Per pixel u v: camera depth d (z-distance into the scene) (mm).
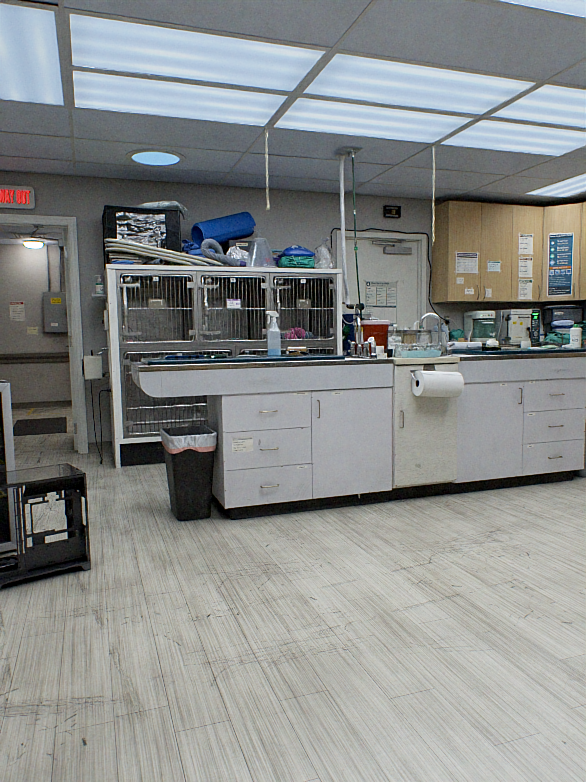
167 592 2511
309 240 6165
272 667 1929
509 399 4003
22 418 8226
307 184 5876
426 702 1732
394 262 6586
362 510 3641
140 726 1646
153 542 3131
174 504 3528
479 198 6608
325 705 1726
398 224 6477
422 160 5127
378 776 1445
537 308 7172
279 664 1946
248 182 5763
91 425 5630
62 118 4021
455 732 1600
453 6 2722
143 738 1596
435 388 3599
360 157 5014
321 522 3420
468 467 3945
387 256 6552
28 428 7250
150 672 1911
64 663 1973
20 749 1561
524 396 4041
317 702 1740
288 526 3358
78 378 5543
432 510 3618
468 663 1933
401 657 1976
